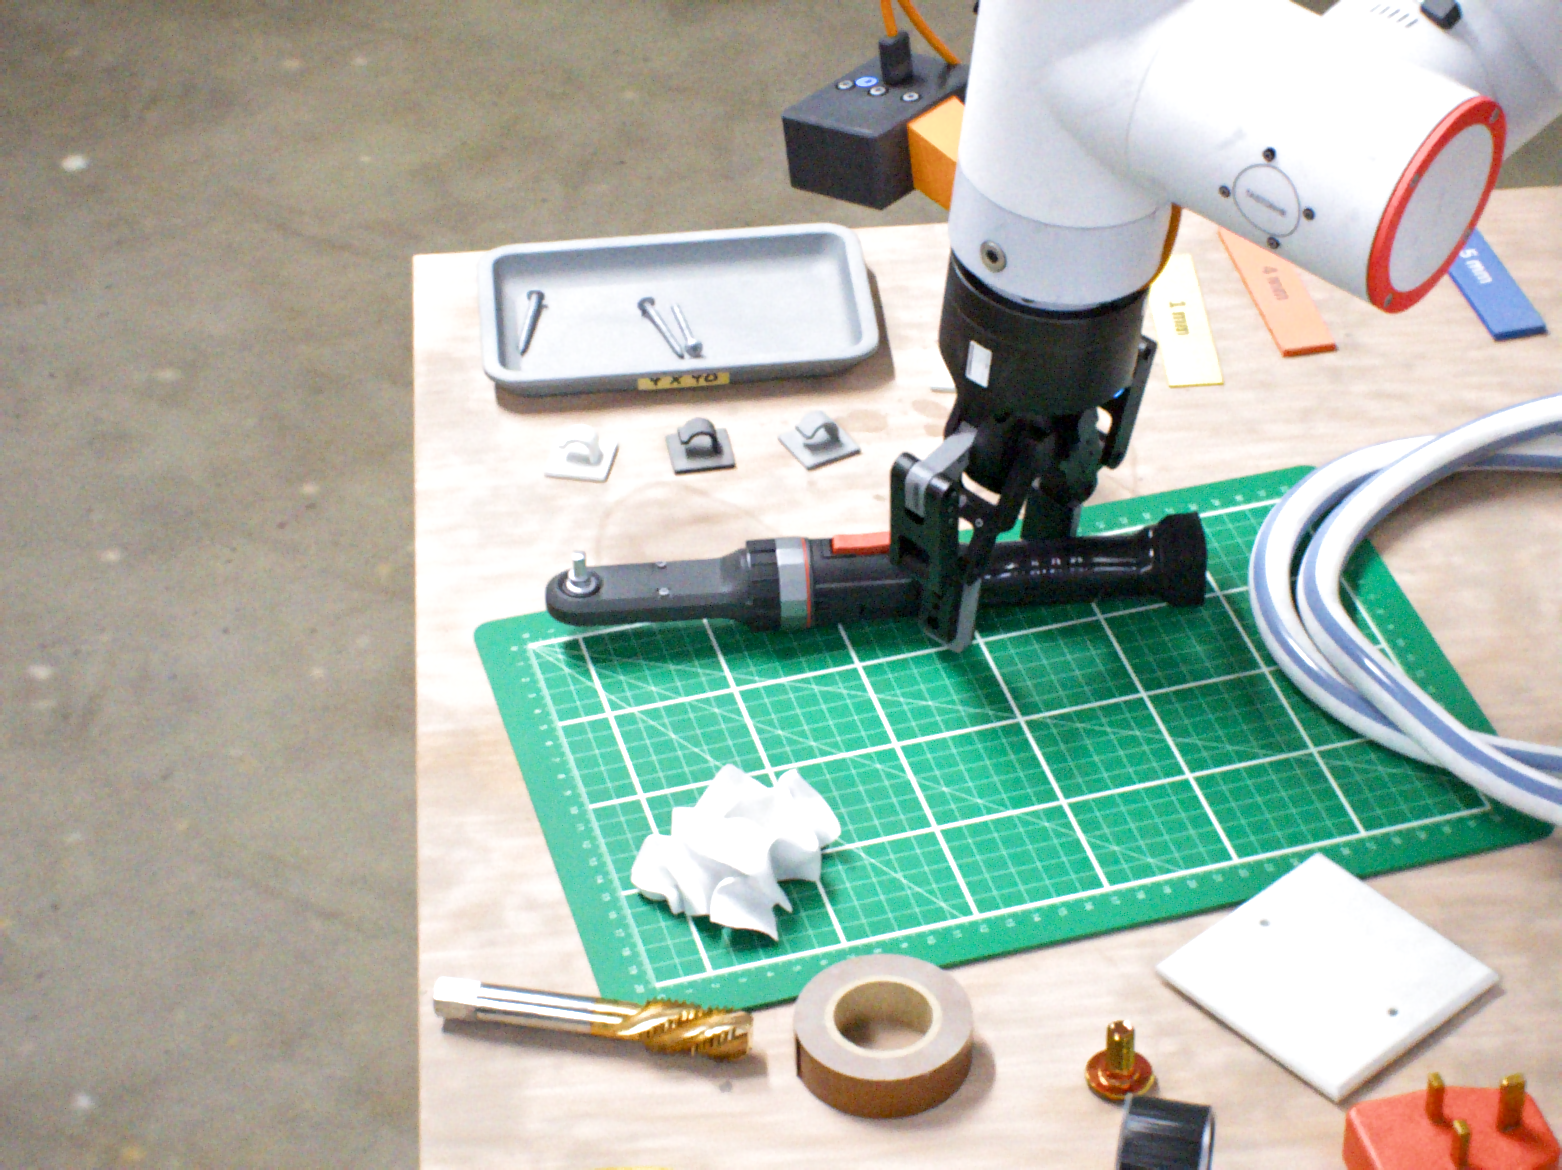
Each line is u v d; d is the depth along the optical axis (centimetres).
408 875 265.6
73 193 332.7
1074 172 139.6
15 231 328.3
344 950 260.0
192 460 302.8
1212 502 163.5
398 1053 252.5
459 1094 138.2
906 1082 135.8
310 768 274.4
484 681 155.8
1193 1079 138.0
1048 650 156.2
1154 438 167.5
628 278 177.1
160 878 265.8
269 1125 247.8
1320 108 132.3
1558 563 160.3
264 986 257.5
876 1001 140.0
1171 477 165.4
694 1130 136.6
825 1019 138.0
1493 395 169.5
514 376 168.9
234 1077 251.1
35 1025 255.1
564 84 344.9
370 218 328.8
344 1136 246.9
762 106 341.4
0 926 262.5
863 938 143.5
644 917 144.6
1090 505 163.5
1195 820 148.2
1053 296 143.2
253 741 276.7
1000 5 137.5
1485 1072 138.0
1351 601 158.2
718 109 341.2
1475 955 142.6
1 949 260.7
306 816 270.5
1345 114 132.0
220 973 258.5
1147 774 150.3
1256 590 156.7
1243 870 146.0
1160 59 134.9
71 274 323.1
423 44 350.7
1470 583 159.4
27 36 353.2
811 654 156.3
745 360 169.5
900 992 139.6
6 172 335.5
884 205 146.9
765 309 175.1
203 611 288.3
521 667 156.0
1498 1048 138.9
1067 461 154.5
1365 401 169.3
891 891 145.4
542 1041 140.1
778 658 156.1
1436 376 170.7
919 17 148.4
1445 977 140.6
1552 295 175.3
